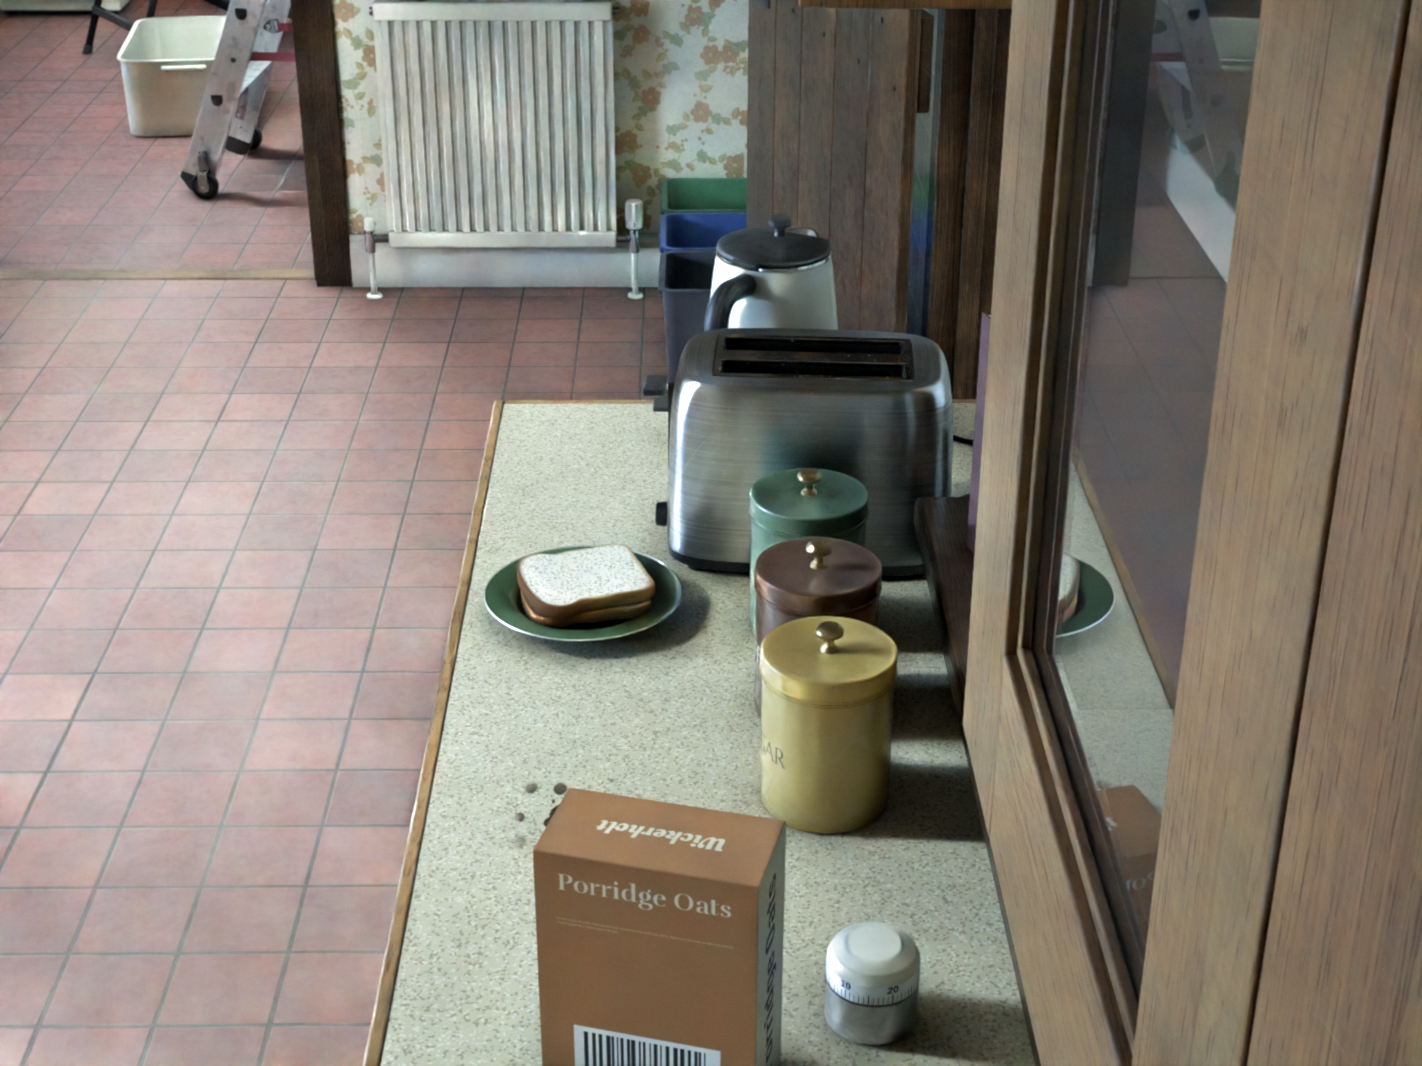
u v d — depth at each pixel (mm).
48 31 7629
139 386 4679
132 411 4555
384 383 4702
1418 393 278
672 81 5046
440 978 1434
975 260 3306
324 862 3083
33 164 6169
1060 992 545
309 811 3200
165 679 3547
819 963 1451
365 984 2835
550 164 5042
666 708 1749
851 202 3500
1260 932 357
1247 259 362
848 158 3489
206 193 5865
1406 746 283
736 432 1890
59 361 4808
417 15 4870
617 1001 1281
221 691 3513
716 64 5029
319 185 5138
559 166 5043
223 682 3539
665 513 2001
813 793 1571
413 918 1493
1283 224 340
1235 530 371
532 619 1850
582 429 2258
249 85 6167
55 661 3598
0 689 3515
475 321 5047
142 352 4860
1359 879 303
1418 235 278
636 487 2129
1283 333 341
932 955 1459
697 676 1796
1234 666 372
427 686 3531
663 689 1776
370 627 3710
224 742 3372
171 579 3866
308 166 5115
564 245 5132
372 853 3103
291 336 4954
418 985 1427
